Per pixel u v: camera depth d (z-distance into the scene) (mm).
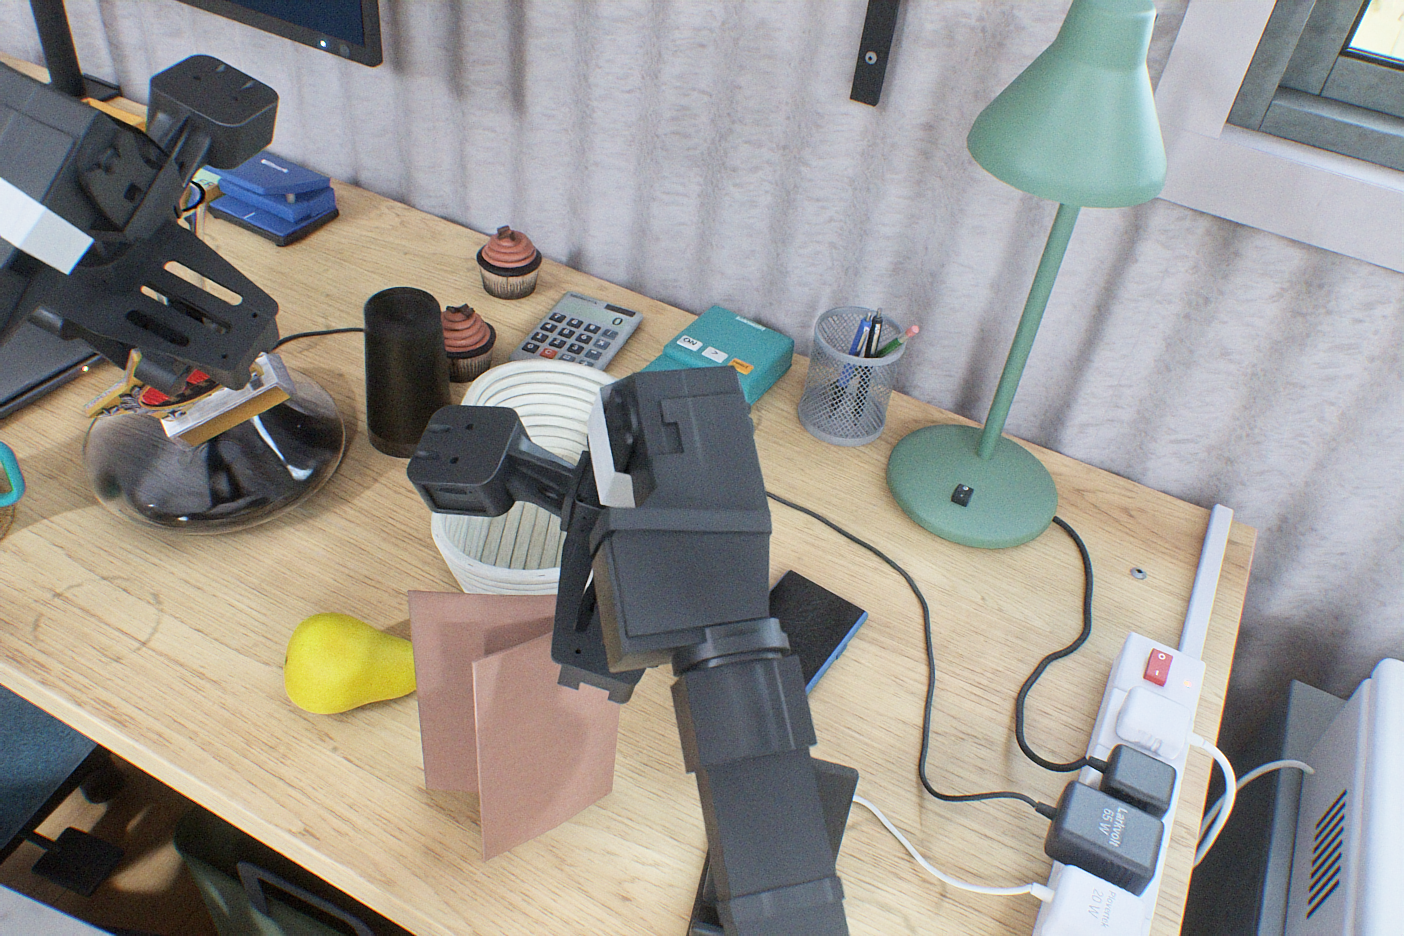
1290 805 974
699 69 1073
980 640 891
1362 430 959
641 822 744
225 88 550
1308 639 1106
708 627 426
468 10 1141
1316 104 885
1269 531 1063
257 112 547
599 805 750
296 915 1095
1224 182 894
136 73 1437
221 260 548
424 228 1261
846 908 714
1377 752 841
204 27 1327
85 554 866
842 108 1024
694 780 772
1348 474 982
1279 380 968
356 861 705
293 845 716
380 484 954
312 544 897
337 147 1350
